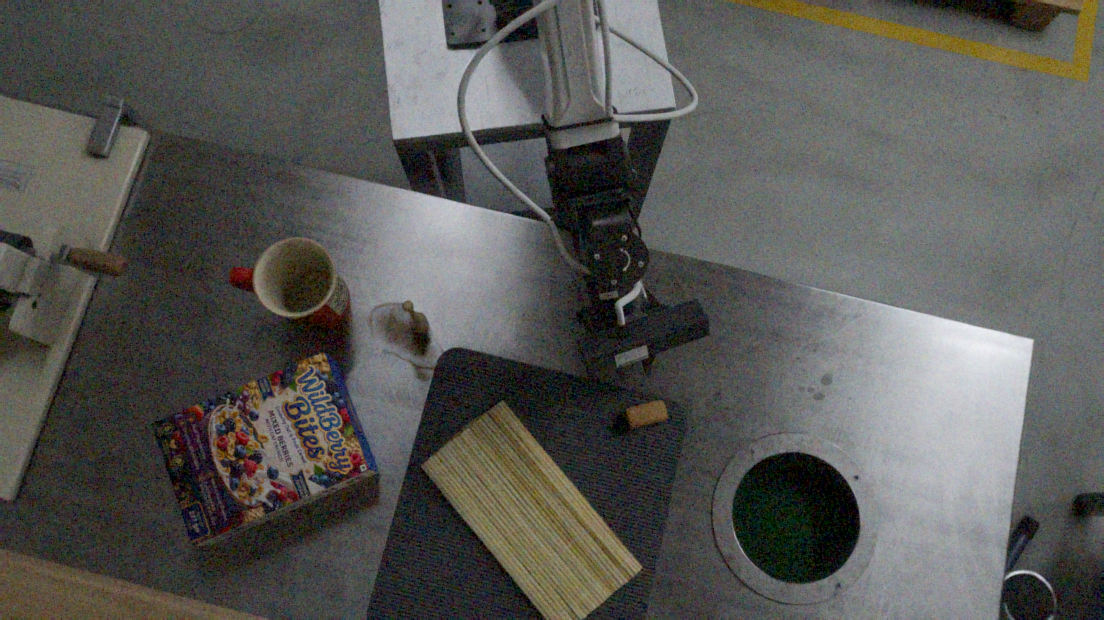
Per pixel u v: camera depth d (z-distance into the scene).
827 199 2.014
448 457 1.015
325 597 0.995
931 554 1.012
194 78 2.064
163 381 1.047
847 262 1.981
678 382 1.052
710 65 2.084
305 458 0.969
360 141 2.033
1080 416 1.911
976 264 1.983
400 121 1.151
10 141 1.094
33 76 2.061
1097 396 1.921
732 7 2.118
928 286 1.971
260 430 0.975
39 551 1.003
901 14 2.118
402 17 1.184
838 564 1.020
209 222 1.090
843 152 2.039
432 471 1.010
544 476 1.012
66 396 1.042
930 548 1.013
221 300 1.069
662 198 2.010
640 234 0.869
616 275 0.831
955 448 1.038
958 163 2.036
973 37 2.106
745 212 2.005
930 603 1.000
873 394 1.051
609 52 0.793
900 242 1.993
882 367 1.059
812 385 1.053
